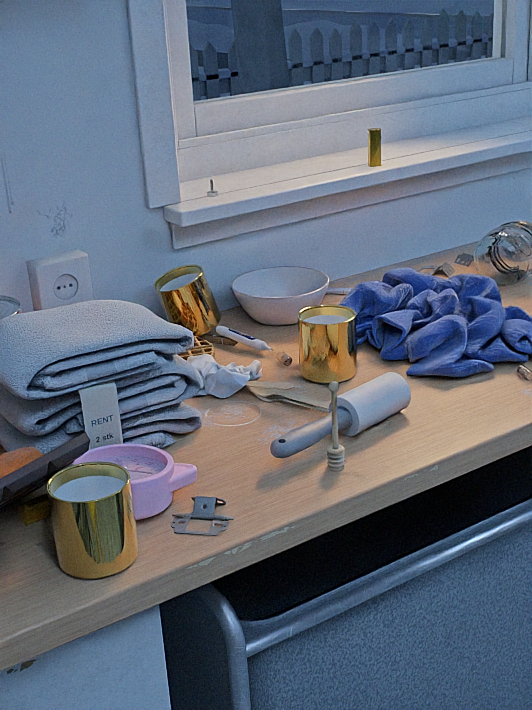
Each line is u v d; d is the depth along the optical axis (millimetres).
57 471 1024
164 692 1085
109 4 1422
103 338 1156
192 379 1235
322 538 1857
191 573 1005
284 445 1150
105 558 972
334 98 1851
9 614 937
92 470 1020
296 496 1107
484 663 1409
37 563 1013
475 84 2035
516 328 1410
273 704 1197
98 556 969
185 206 1549
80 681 1016
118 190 1515
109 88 1459
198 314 1527
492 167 1929
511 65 2075
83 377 1136
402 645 1298
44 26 1380
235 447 1223
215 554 1015
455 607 1338
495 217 1989
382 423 1261
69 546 969
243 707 1136
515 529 1365
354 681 1265
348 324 1353
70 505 947
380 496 1127
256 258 1695
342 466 1156
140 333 1173
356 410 1207
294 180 1675
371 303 1514
